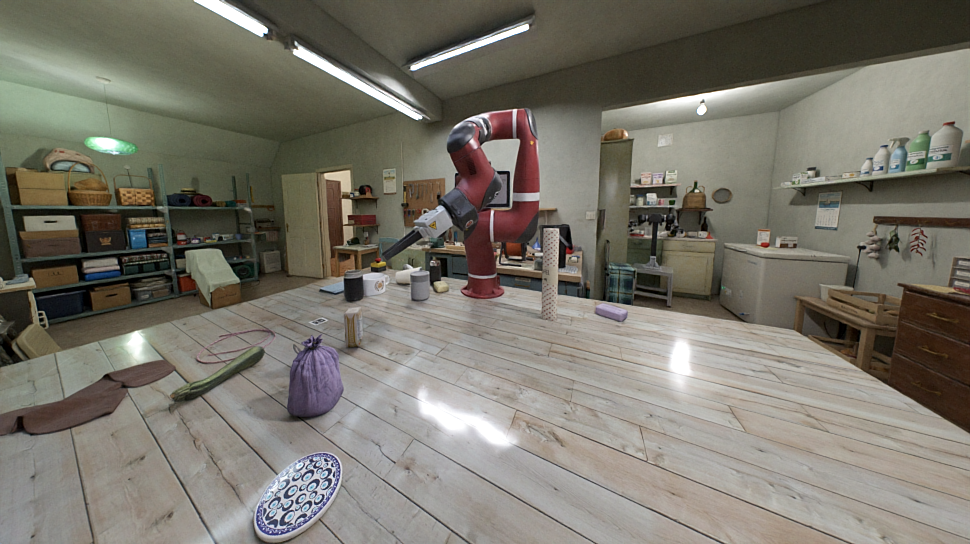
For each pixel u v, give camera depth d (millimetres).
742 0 1666
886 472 348
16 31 1905
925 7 1500
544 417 444
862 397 486
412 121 3397
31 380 551
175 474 352
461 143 572
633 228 4043
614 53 2222
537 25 1879
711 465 359
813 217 2654
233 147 4508
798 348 657
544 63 2366
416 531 287
